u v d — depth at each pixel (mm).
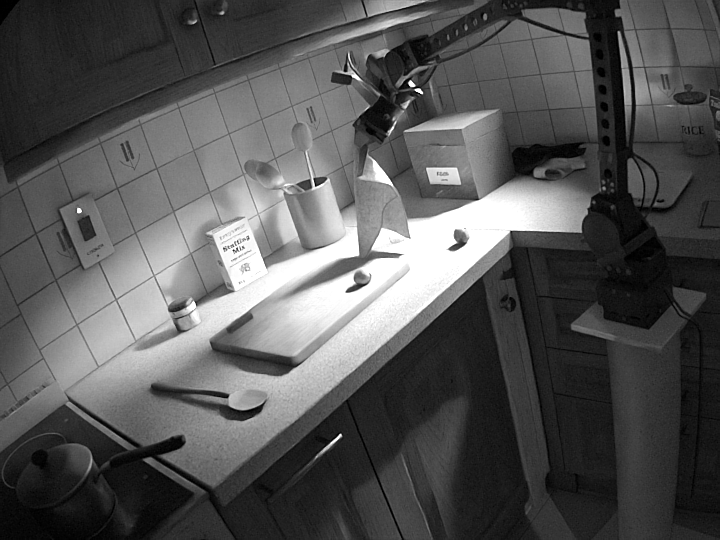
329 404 972
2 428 1061
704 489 1355
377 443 1122
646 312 915
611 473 1547
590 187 1430
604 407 1456
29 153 870
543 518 1710
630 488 1105
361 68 1819
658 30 1422
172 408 1046
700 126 1379
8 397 1119
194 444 927
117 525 779
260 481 927
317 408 954
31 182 1135
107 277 1295
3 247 1099
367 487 1112
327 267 1372
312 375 1022
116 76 952
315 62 1685
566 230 1250
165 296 1411
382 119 1194
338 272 1328
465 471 1353
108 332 1306
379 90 1192
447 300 1179
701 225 1085
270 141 1600
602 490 1694
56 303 1206
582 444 1568
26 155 866
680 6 1330
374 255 1418
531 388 1541
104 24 915
